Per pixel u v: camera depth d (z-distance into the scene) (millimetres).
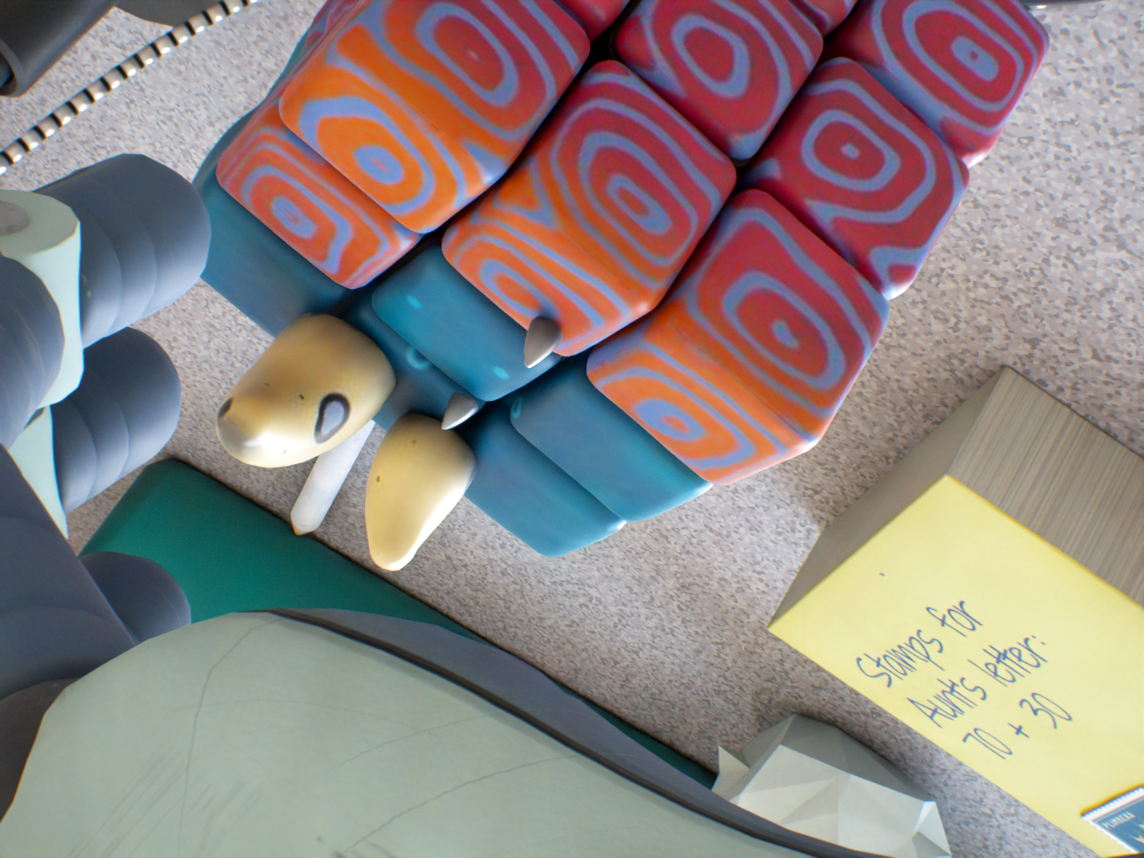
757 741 570
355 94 218
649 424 237
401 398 262
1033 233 387
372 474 260
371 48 215
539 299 230
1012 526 408
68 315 162
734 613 549
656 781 101
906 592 445
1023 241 390
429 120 216
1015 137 372
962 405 433
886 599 451
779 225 230
